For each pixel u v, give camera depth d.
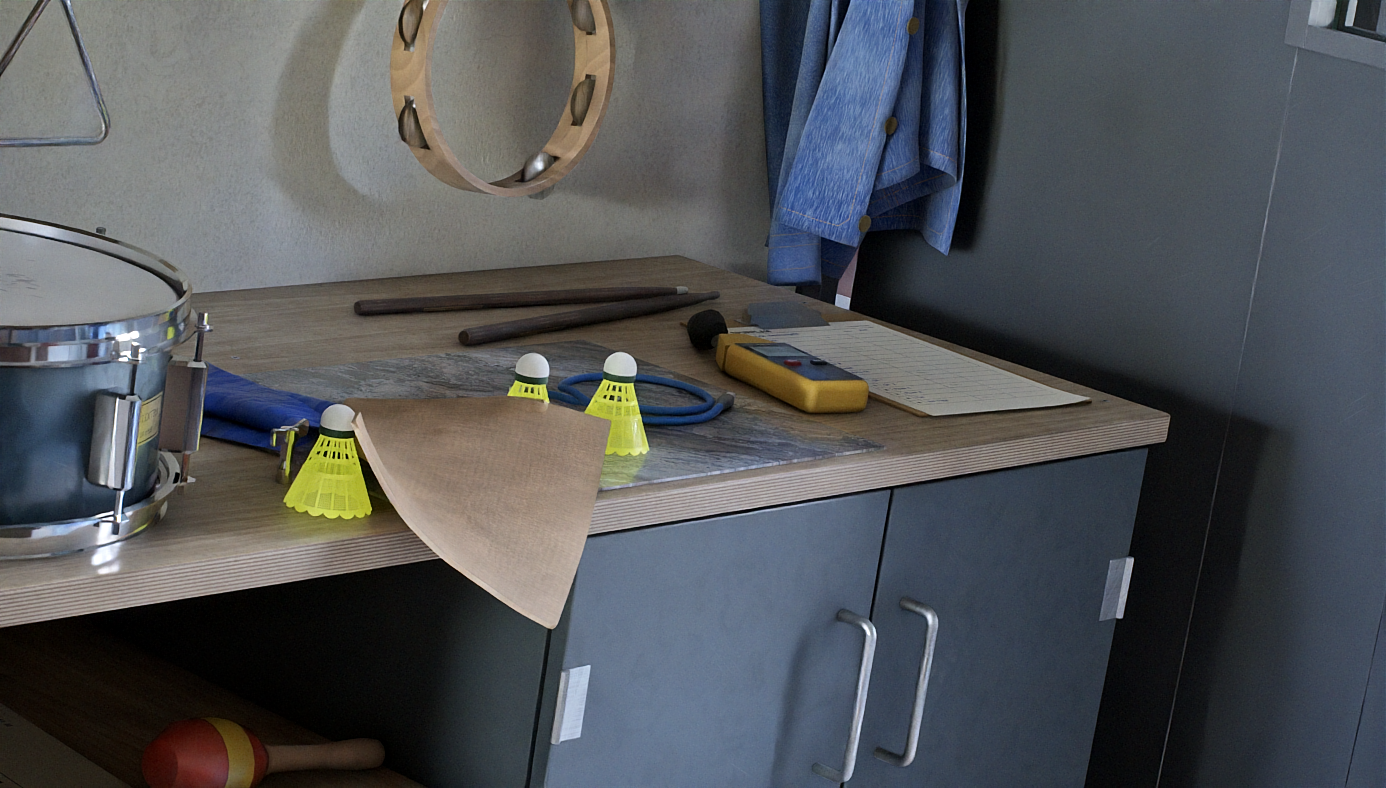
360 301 3.167
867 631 2.945
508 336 3.156
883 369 3.249
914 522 3.009
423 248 3.372
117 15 3.014
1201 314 3.504
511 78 3.397
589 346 3.169
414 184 3.339
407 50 3.212
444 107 3.340
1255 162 3.443
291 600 2.917
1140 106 3.540
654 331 3.280
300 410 2.734
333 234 3.278
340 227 3.283
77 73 2.999
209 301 3.139
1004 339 3.690
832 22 3.593
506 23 3.371
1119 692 3.611
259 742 2.711
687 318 3.355
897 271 3.791
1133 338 3.567
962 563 3.080
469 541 2.548
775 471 2.847
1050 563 3.184
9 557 2.327
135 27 3.033
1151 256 3.544
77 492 2.360
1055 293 3.637
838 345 3.320
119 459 2.351
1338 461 3.397
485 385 2.973
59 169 3.014
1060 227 3.626
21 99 2.962
